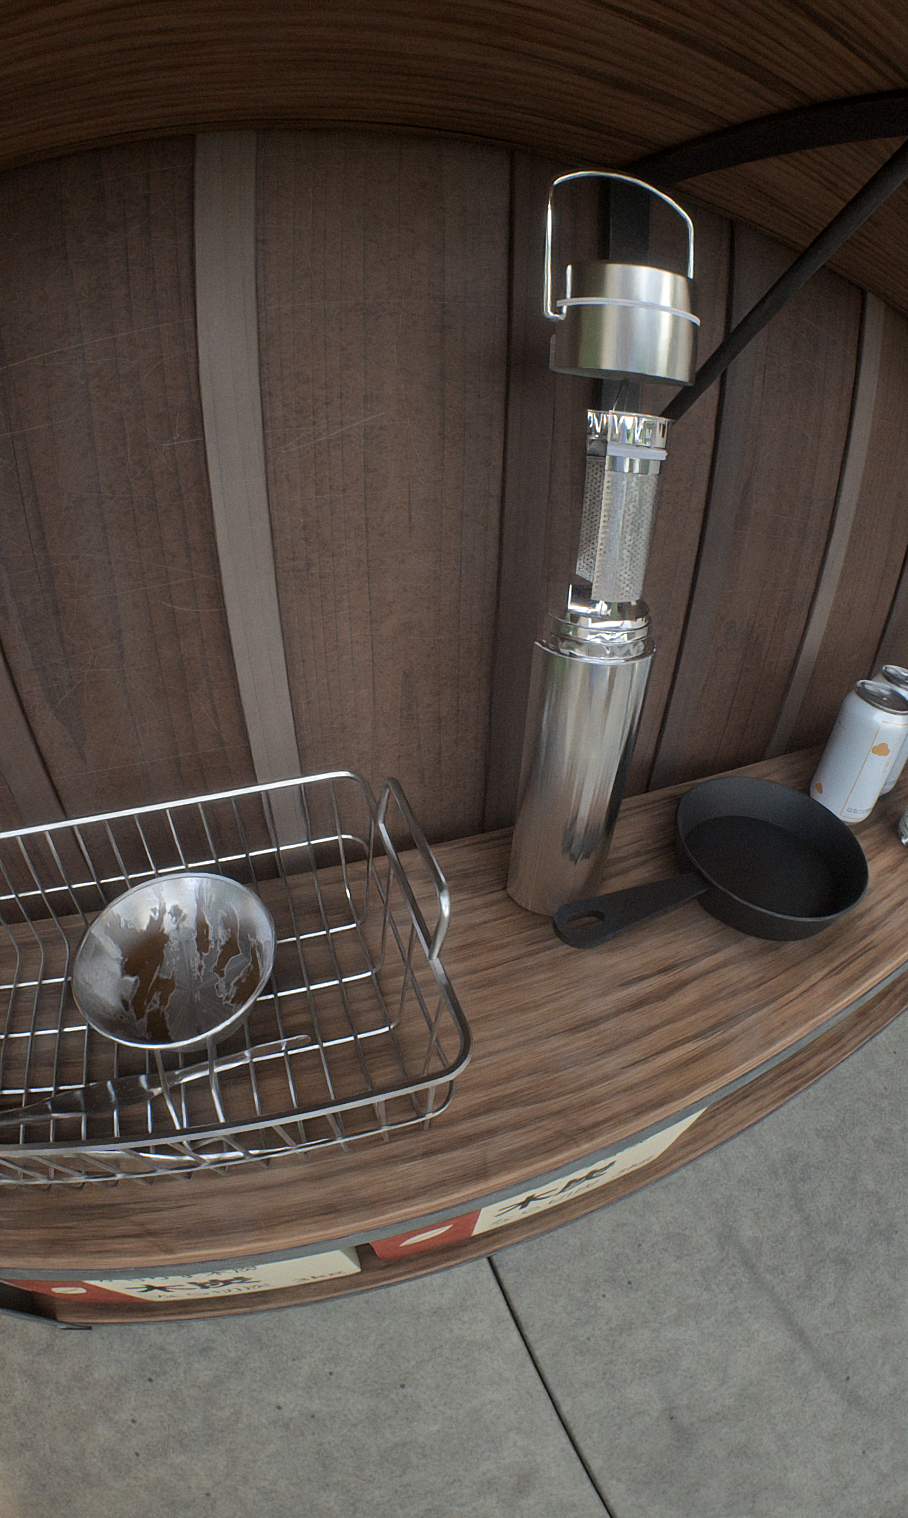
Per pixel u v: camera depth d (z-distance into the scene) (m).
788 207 0.203
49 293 0.185
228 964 0.322
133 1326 0.352
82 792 0.341
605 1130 0.248
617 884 0.394
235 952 0.330
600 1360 0.352
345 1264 0.351
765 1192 0.484
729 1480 0.202
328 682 0.361
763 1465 0.206
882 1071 0.585
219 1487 0.214
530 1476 0.247
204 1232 0.197
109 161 0.154
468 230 0.232
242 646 0.323
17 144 0.113
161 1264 0.190
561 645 0.275
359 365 0.262
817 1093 0.580
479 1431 0.295
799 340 0.318
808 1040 0.313
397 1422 0.303
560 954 0.345
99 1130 0.231
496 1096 0.267
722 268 0.275
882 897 0.366
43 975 0.309
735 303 0.286
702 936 0.351
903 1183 0.444
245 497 0.278
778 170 0.163
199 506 0.277
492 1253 0.437
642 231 0.242
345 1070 0.278
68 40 0.061
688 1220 0.473
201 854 0.400
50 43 0.058
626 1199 0.505
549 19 0.086
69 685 0.301
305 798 0.399
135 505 0.264
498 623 0.373
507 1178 0.230
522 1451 0.273
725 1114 0.521
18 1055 0.258
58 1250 0.172
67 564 0.266
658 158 0.182
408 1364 0.358
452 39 0.103
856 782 0.411
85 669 0.300
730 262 0.272
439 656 0.378
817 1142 0.523
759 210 0.220
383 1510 0.215
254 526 0.288
